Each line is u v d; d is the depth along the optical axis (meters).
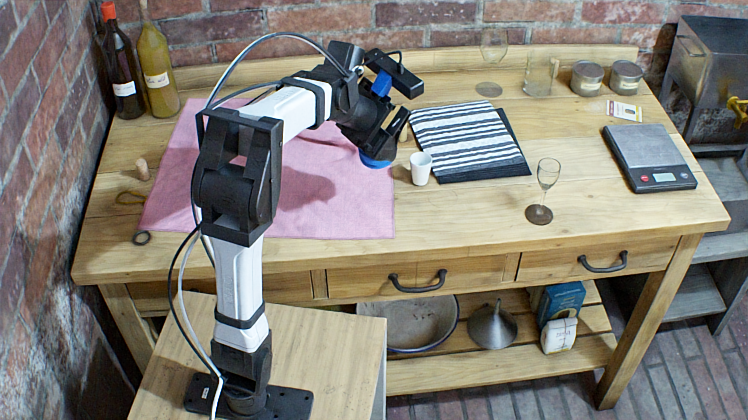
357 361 1.065
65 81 1.287
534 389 1.982
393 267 1.328
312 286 1.404
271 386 1.020
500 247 1.266
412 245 1.253
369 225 1.289
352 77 0.975
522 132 1.488
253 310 0.885
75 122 1.340
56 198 1.213
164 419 0.984
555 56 1.659
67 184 1.276
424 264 1.331
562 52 1.651
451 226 1.286
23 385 0.976
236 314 0.869
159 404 1.003
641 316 1.588
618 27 1.633
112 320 1.496
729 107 1.535
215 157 0.784
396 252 1.246
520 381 2.005
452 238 1.264
